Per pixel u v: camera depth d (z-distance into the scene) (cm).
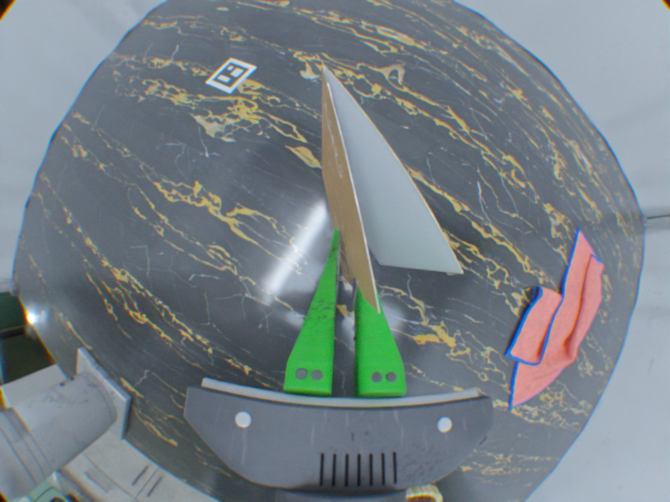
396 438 6.2
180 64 20.8
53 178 18.7
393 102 22.7
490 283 23.2
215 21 21.1
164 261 20.7
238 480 20.8
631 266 27.1
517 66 24.6
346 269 17.4
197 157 21.1
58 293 18.9
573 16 11.4
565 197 24.6
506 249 23.5
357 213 8.3
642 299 25.6
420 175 22.7
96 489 25.6
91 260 19.7
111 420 16.8
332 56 22.3
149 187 20.6
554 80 25.6
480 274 23.1
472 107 23.5
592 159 25.8
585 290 23.4
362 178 13.0
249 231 21.5
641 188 24.9
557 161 24.6
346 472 5.3
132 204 20.4
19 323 61.3
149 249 20.6
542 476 25.0
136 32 19.7
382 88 22.6
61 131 18.6
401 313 22.4
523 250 23.7
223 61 21.3
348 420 6.7
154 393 20.3
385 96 22.6
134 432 19.6
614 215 26.3
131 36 19.7
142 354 20.3
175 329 20.7
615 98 16.9
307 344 9.1
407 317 22.5
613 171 26.8
